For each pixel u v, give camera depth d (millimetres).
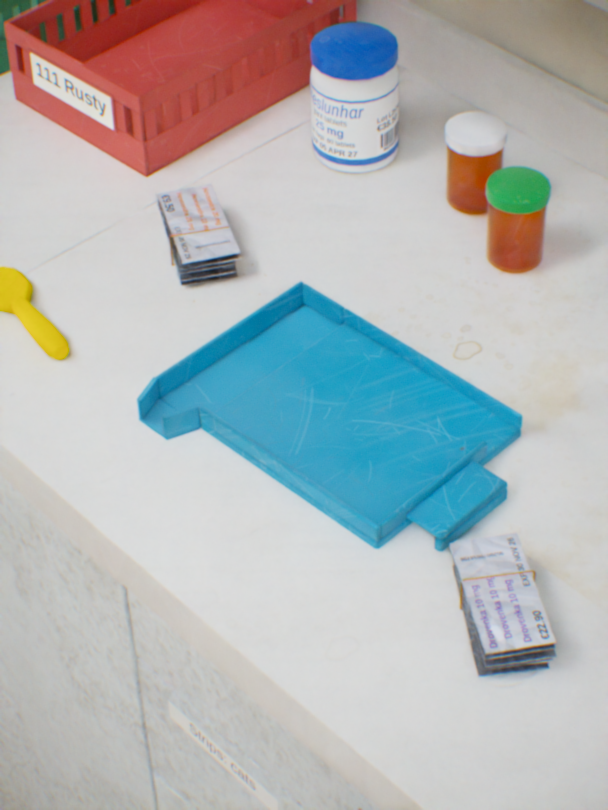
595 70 1374
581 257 1332
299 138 1456
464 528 1124
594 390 1224
